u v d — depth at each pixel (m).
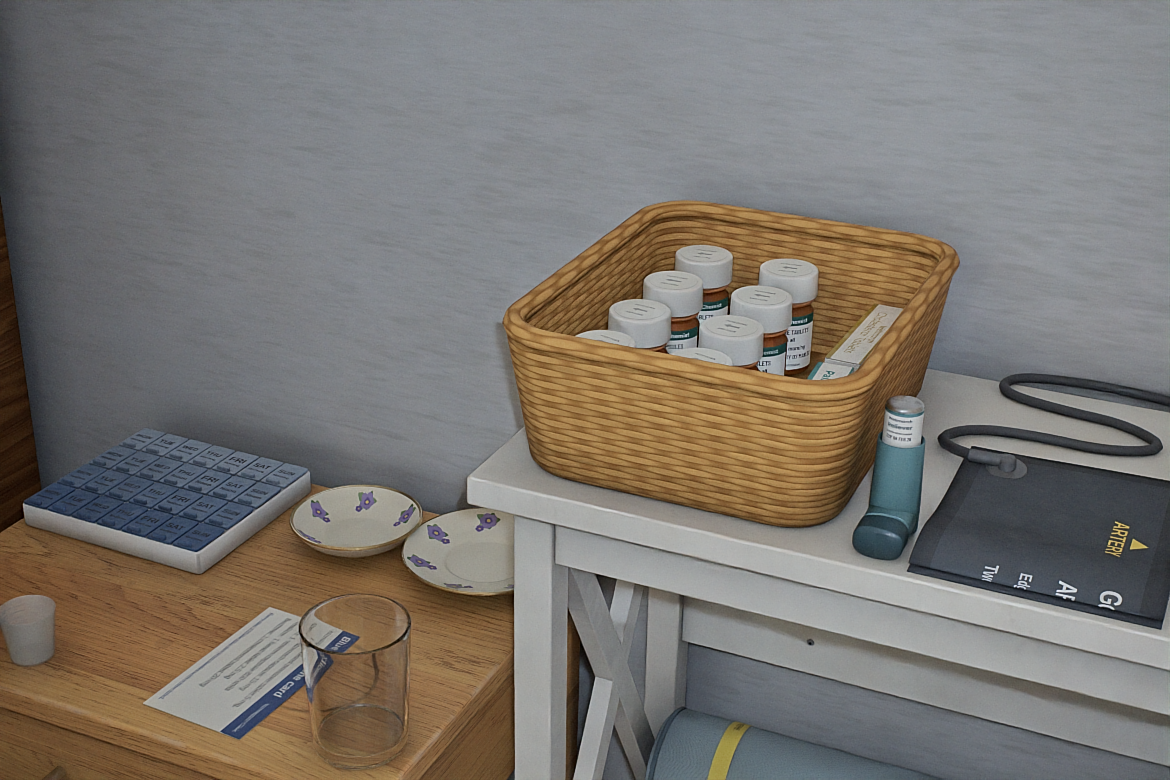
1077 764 1.301
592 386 0.983
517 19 1.259
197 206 1.461
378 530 1.406
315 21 1.336
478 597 1.322
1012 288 1.176
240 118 1.404
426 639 1.266
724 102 1.214
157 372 1.557
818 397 0.921
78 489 1.429
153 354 1.551
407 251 1.384
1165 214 1.111
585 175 1.286
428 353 1.415
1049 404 1.133
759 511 0.977
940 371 1.196
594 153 1.275
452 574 1.335
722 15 1.189
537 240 1.326
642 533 0.996
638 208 1.277
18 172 1.535
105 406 1.604
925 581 0.929
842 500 0.982
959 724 1.332
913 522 0.965
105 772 1.216
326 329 1.452
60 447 1.652
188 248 1.483
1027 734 1.309
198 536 1.357
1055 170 1.131
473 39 1.282
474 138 1.315
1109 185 1.120
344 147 1.371
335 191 1.392
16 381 1.590
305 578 1.345
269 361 1.494
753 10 1.178
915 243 1.151
